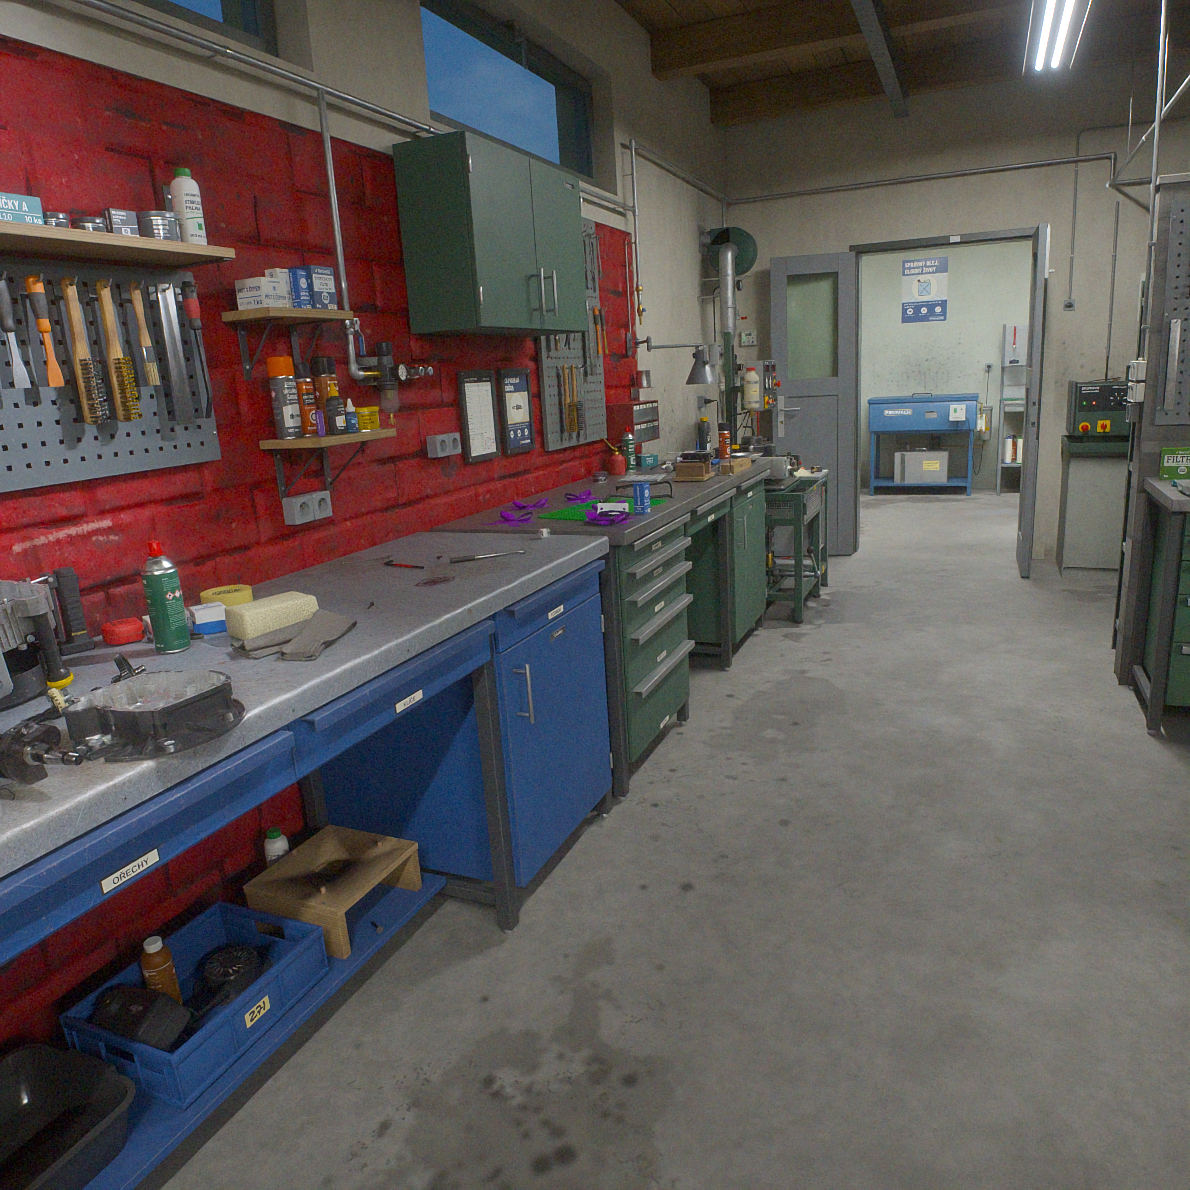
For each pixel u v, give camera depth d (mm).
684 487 3421
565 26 3575
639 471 4065
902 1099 1595
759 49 4260
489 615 1909
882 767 2924
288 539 2293
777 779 2889
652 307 4662
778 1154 1500
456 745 2117
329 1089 1703
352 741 1524
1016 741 3048
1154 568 3256
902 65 4960
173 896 1998
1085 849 2359
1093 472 4940
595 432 3995
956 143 5265
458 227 2555
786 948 2045
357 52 2413
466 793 2144
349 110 2398
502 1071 1727
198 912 2054
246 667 1498
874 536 6719
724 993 1909
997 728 3165
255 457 2161
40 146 1614
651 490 3393
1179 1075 1594
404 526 2746
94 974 1803
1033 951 1970
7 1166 1384
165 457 1887
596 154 4147
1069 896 2160
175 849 1185
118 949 1865
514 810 2097
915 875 2299
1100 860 2302
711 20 4315
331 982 1812
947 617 4541
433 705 2115
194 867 2044
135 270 1792
